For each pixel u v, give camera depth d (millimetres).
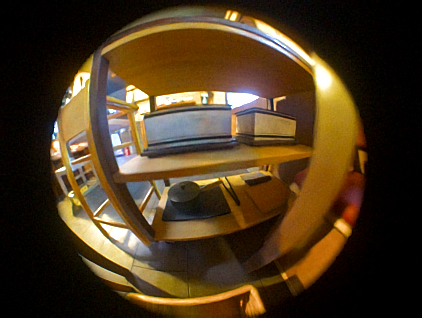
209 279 204
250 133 348
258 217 341
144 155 258
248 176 678
